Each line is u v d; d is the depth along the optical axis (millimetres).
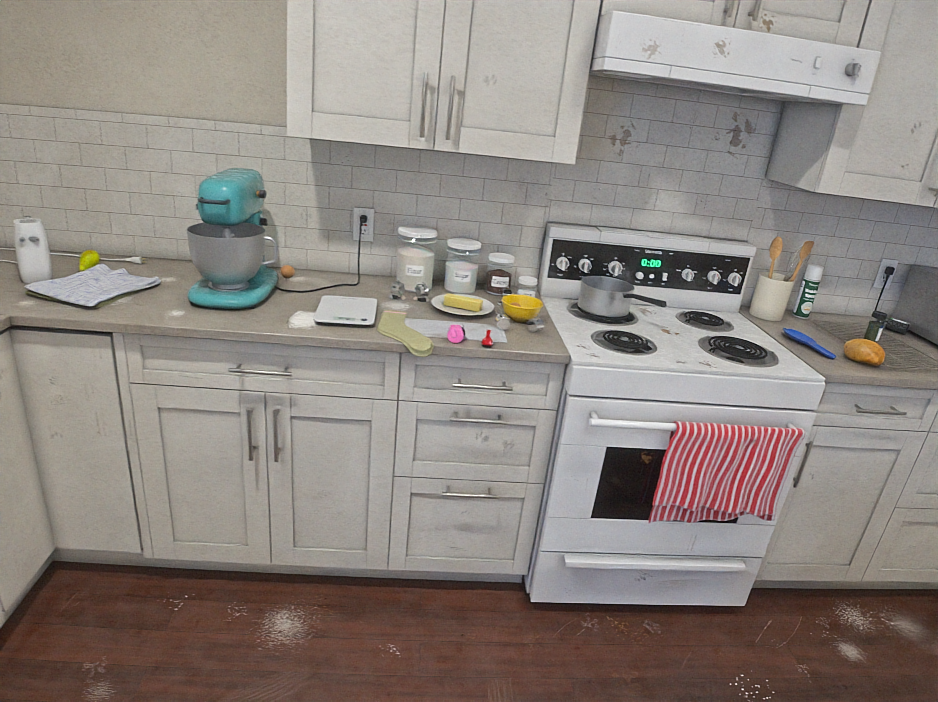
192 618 1865
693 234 2236
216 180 1663
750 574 2029
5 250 2061
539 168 2111
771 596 2212
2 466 1616
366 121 1715
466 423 1821
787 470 1785
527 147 1770
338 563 1990
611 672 1847
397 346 1676
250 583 2023
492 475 1891
